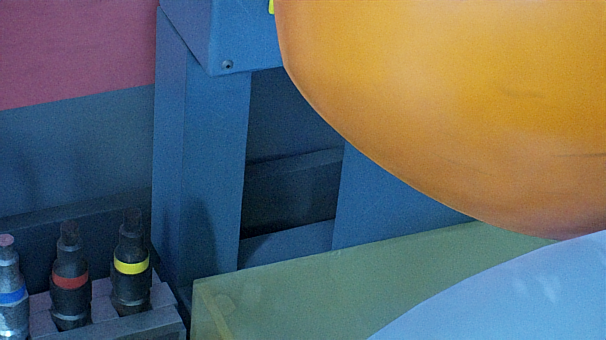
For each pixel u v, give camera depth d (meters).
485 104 0.265
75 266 0.977
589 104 0.267
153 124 1.143
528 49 0.259
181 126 1.040
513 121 0.268
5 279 0.958
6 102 1.072
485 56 0.260
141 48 1.095
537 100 0.265
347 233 1.113
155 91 1.080
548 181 0.285
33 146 1.107
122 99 1.116
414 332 0.191
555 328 0.177
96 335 1.002
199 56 0.975
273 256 1.170
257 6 0.947
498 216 0.309
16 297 0.966
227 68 0.965
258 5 0.947
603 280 0.183
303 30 0.286
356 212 1.090
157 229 1.146
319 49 0.281
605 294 0.180
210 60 0.961
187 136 1.042
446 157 0.282
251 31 0.958
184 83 1.015
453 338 0.184
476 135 0.272
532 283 0.187
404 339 0.191
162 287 1.045
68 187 1.145
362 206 1.078
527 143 0.273
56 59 1.068
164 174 1.100
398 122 0.277
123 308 1.017
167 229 1.122
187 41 0.992
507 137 0.271
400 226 1.026
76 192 1.151
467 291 0.195
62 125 1.106
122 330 1.008
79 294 0.986
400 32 0.264
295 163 1.204
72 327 1.003
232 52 0.961
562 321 0.178
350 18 0.270
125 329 1.009
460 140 0.274
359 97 0.277
